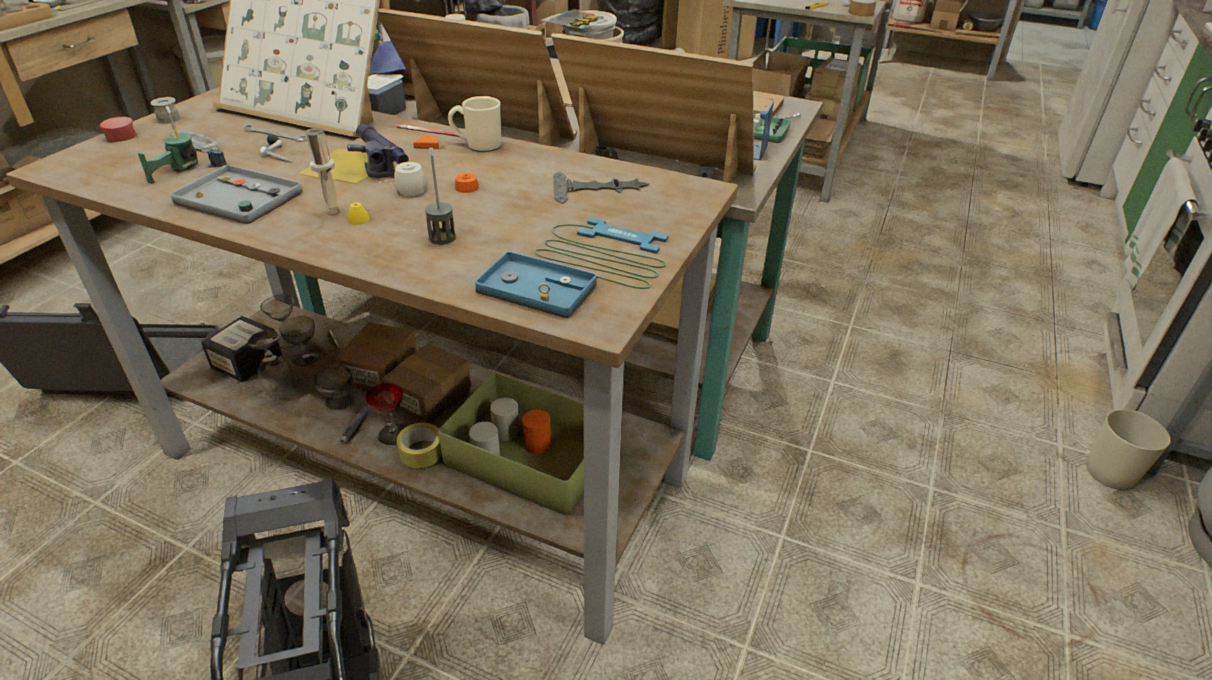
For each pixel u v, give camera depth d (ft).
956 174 11.852
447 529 6.238
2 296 8.804
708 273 5.320
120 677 5.165
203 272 9.273
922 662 5.359
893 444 7.096
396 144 5.507
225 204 4.712
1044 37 18.218
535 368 7.904
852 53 9.713
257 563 4.395
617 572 5.933
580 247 4.378
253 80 5.854
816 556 6.078
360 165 5.210
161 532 6.153
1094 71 11.203
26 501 6.376
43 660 5.246
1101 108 10.830
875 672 5.296
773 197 11.100
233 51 5.893
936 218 10.675
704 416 6.605
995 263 9.729
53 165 5.172
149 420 6.563
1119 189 10.337
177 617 5.544
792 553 6.098
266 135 5.614
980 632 5.550
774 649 5.429
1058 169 12.087
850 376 7.878
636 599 5.743
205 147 5.335
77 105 10.577
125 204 4.726
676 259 4.289
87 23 8.551
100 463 6.741
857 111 12.408
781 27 15.972
